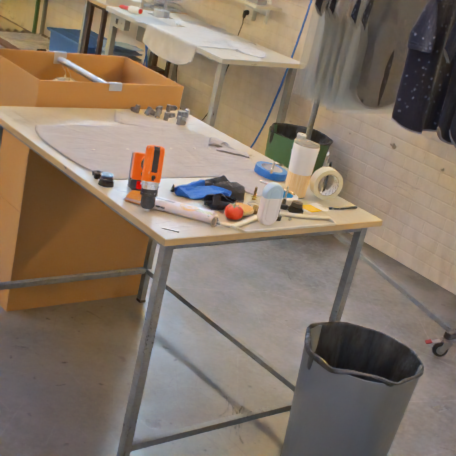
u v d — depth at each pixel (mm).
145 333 2696
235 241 2752
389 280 4752
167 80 3981
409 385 2827
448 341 4269
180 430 2985
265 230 2747
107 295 4134
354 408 2805
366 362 3133
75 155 3035
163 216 2694
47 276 3884
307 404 2898
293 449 2982
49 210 3750
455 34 4098
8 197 3742
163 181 2992
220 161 3325
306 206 3051
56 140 3144
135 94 3770
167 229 2598
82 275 3908
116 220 3985
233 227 2717
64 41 7028
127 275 4156
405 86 4380
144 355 2716
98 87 3648
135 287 4217
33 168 3621
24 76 3566
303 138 3238
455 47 4139
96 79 3779
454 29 4087
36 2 8290
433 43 4166
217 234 2651
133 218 2649
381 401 2798
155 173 2655
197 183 2962
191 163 3227
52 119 3384
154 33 5724
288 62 5594
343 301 3206
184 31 5822
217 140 3519
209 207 2852
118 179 2911
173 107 3824
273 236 2846
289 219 2881
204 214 2716
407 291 4623
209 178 3125
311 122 5176
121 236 4040
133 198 2731
